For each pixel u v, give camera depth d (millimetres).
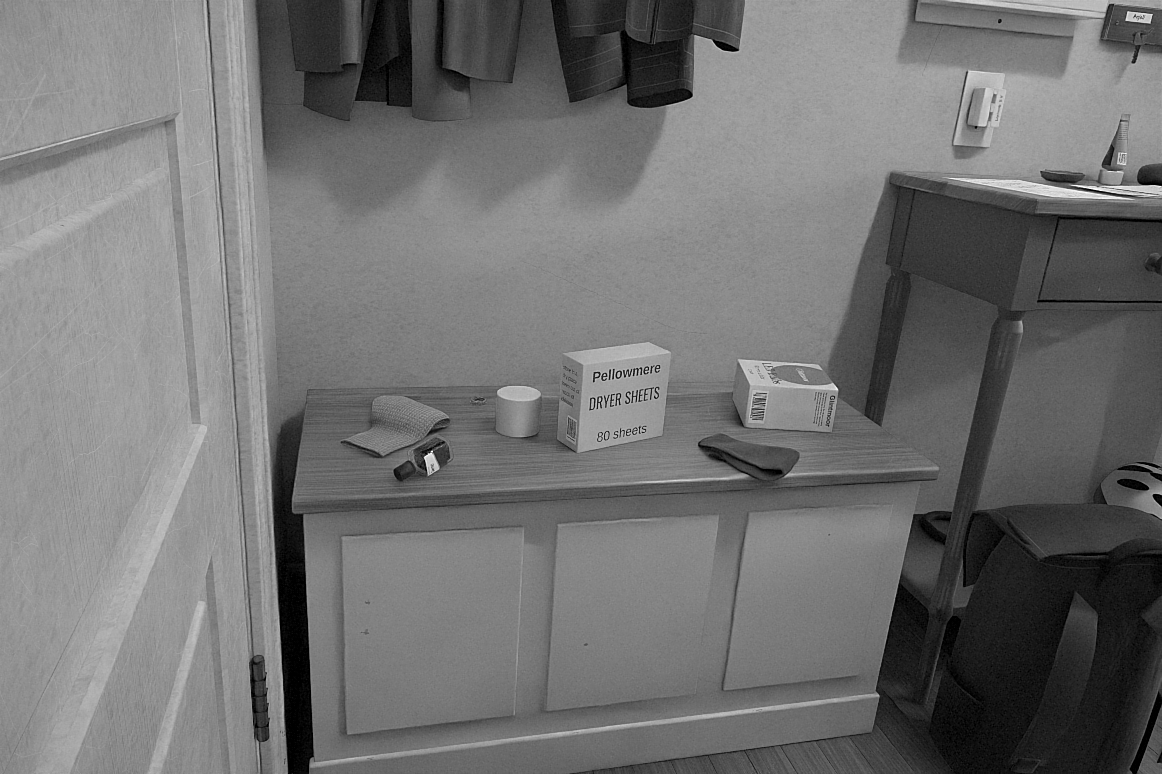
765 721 1248
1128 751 1191
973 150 1419
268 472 931
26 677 323
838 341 1479
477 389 1309
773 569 1157
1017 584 1109
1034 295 1155
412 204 1229
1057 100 1426
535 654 1116
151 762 489
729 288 1395
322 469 1015
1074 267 1158
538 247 1295
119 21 451
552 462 1078
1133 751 1197
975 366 1567
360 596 1019
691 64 1210
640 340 1387
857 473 1118
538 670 1126
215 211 745
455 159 1222
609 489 1035
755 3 1252
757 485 1085
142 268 509
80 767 367
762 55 1280
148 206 526
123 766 432
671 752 1223
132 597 463
